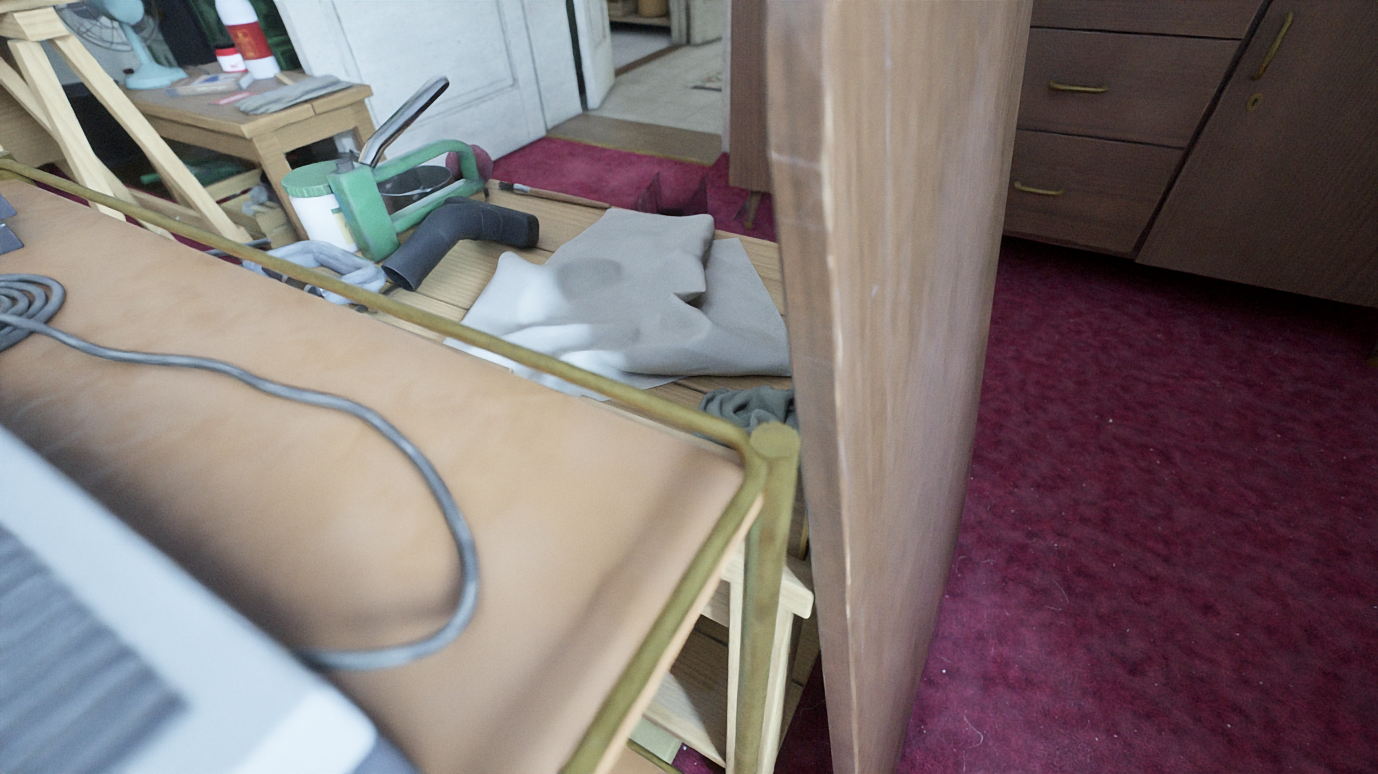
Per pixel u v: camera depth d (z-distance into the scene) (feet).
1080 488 3.482
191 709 0.306
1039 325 4.671
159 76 5.364
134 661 0.326
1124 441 3.740
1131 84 3.784
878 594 1.293
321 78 5.054
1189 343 4.437
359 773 0.355
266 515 0.680
